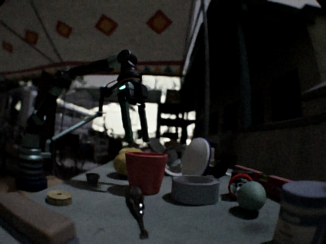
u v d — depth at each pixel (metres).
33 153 0.622
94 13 2.641
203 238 0.203
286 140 1.083
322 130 0.693
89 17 2.716
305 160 0.833
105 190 0.400
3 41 2.749
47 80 2.105
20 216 0.123
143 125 0.488
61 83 0.571
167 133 3.035
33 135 0.633
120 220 0.249
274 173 1.192
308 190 0.134
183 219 0.270
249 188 0.283
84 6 2.467
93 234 0.191
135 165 0.392
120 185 0.463
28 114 6.689
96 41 3.367
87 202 0.303
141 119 0.493
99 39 3.314
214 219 0.266
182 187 0.354
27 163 0.592
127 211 0.290
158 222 0.255
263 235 0.186
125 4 2.527
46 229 0.119
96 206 0.292
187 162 0.574
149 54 3.814
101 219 0.242
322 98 0.690
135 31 3.142
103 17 2.749
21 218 0.122
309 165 0.783
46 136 2.212
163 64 4.172
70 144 3.823
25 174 0.580
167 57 3.925
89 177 0.418
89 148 6.428
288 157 1.034
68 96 8.153
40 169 0.651
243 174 0.371
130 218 0.262
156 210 0.308
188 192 0.346
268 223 0.220
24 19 2.429
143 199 0.313
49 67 4.188
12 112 7.270
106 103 11.519
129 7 2.597
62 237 0.131
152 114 28.766
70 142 3.828
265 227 0.209
